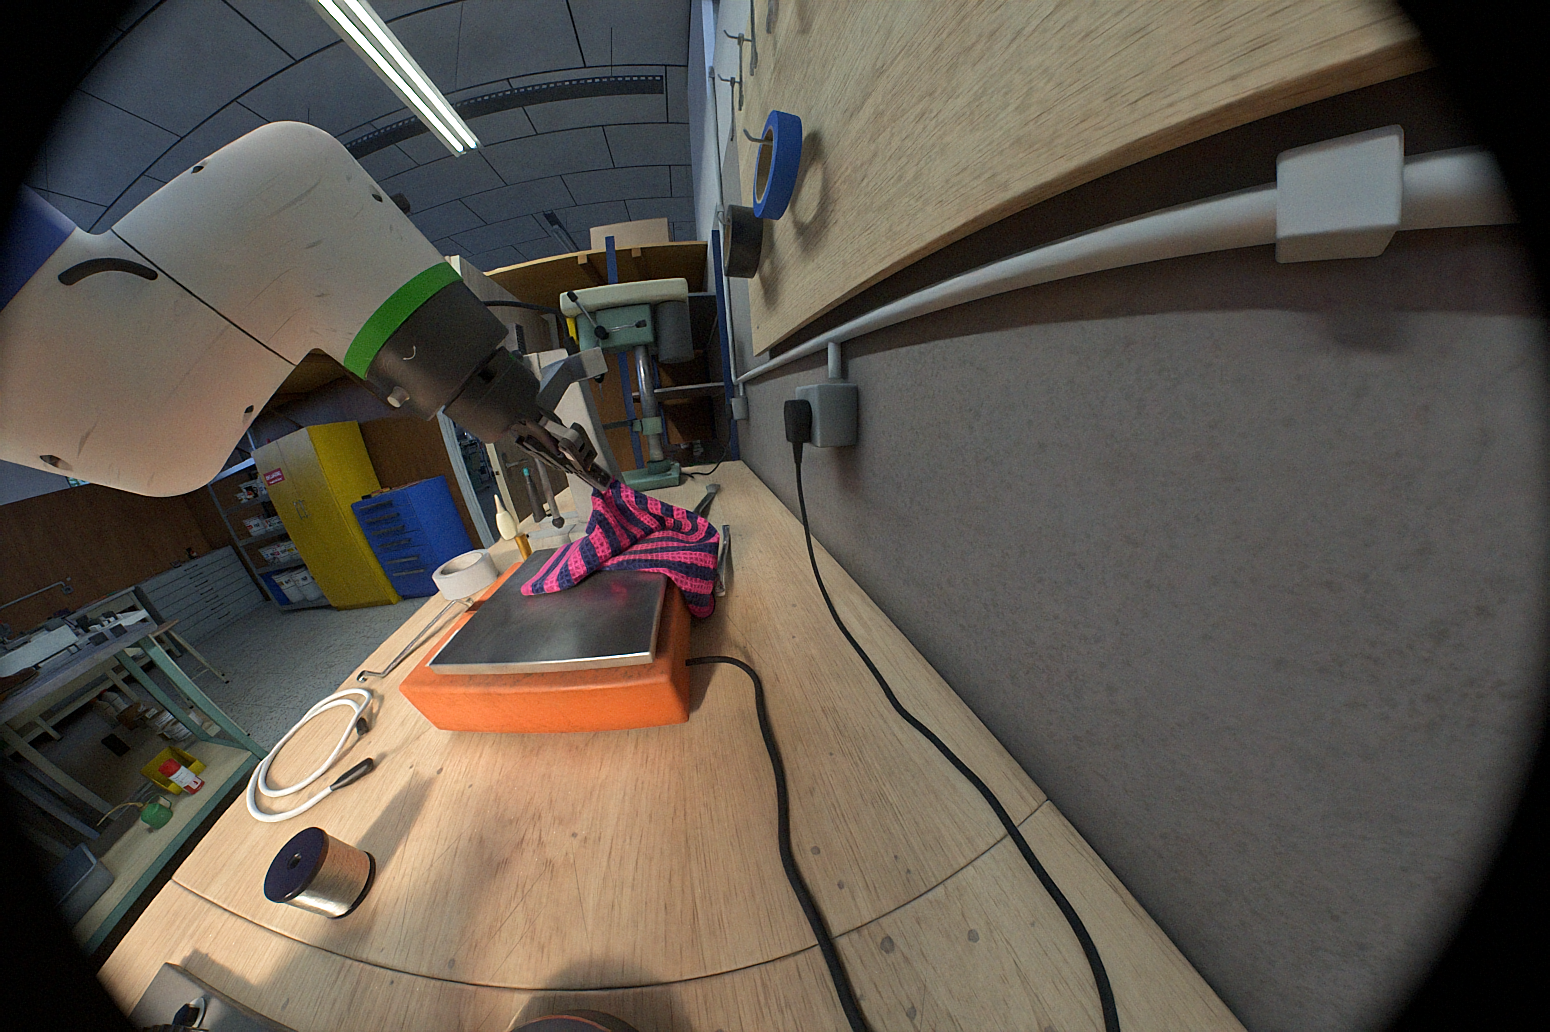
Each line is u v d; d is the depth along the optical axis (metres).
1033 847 0.089
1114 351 0.079
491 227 2.164
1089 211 0.064
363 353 0.086
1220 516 0.050
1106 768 0.084
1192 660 0.057
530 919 0.070
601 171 1.937
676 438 2.276
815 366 0.389
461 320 0.123
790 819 0.137
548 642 0.177
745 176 0.390
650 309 0.727
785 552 0.463
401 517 1.422
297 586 1.268
